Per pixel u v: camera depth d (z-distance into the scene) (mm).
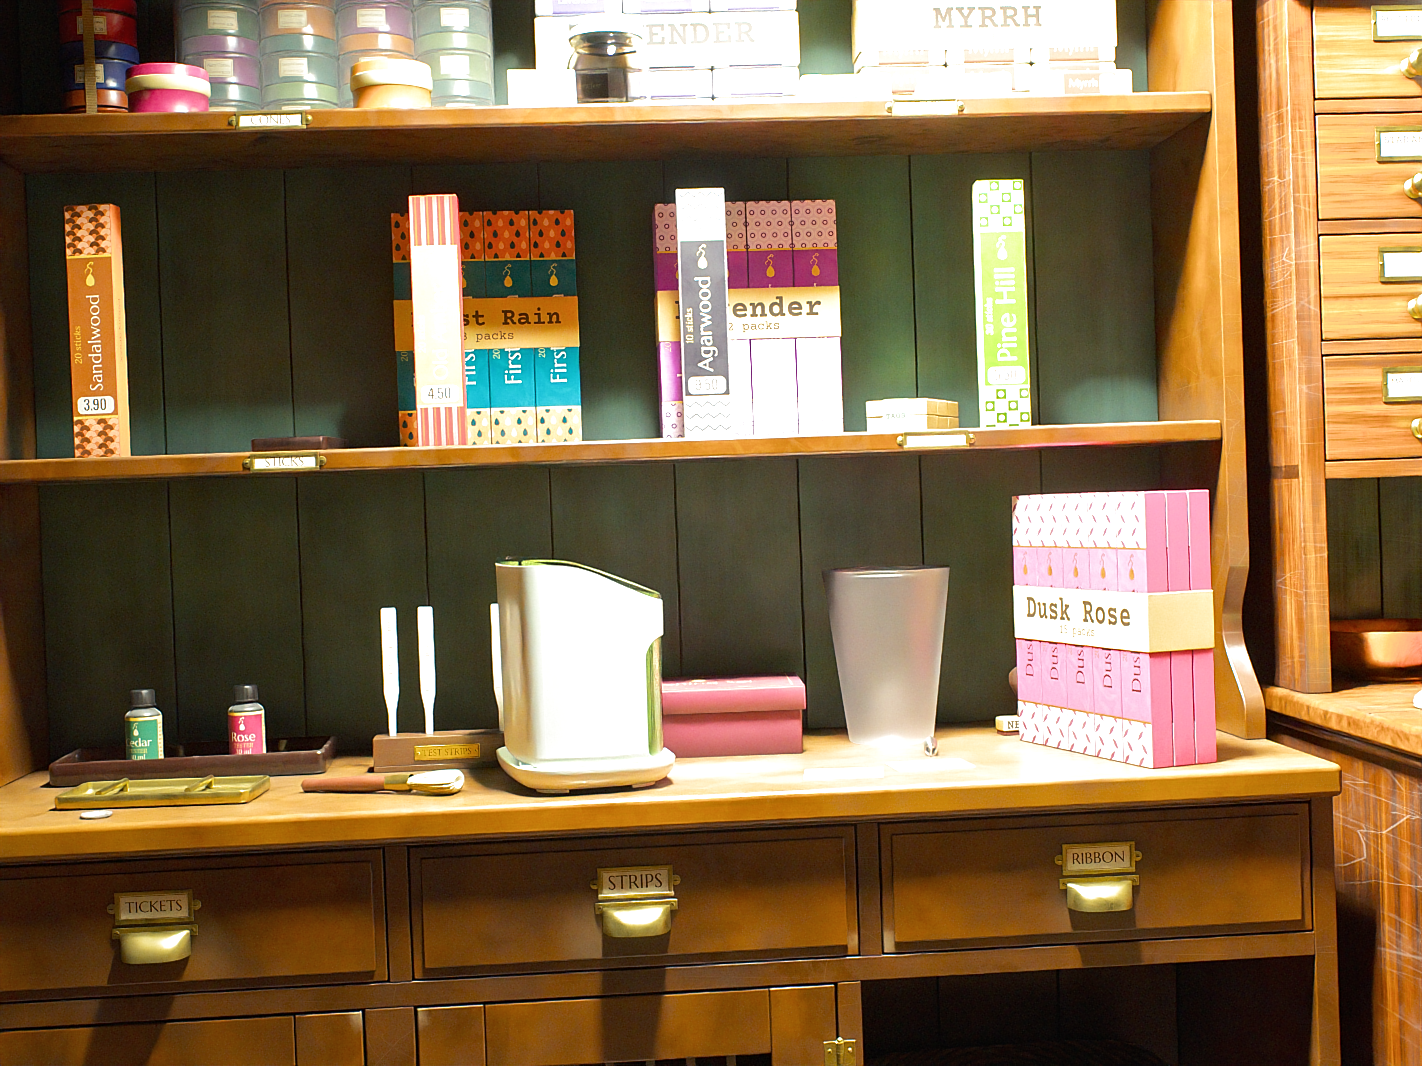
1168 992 1948
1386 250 1722
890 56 1836
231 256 1863
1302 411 1719
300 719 1875
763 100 1710
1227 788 1548
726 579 1906
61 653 1856
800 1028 1539
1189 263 1825
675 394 1822
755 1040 1537
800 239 1829
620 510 1896
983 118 1735
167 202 1857
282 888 1503
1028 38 1844
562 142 1776
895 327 1915
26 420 1823
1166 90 1875
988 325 1756
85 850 1478
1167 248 1890
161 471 1672
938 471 1921
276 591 1871
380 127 1684
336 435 1873
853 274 1911
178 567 1864
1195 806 1569
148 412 1859
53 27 1846
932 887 1543
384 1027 1513
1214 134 1741
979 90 1755
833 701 1916
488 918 1516
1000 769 1594
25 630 1794
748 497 1906
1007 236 1755
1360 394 1724
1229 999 1789
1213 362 1767
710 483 1903
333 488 1874
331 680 1877
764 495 1908
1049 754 1673
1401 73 1723
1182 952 1563
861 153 1890
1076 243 1928
